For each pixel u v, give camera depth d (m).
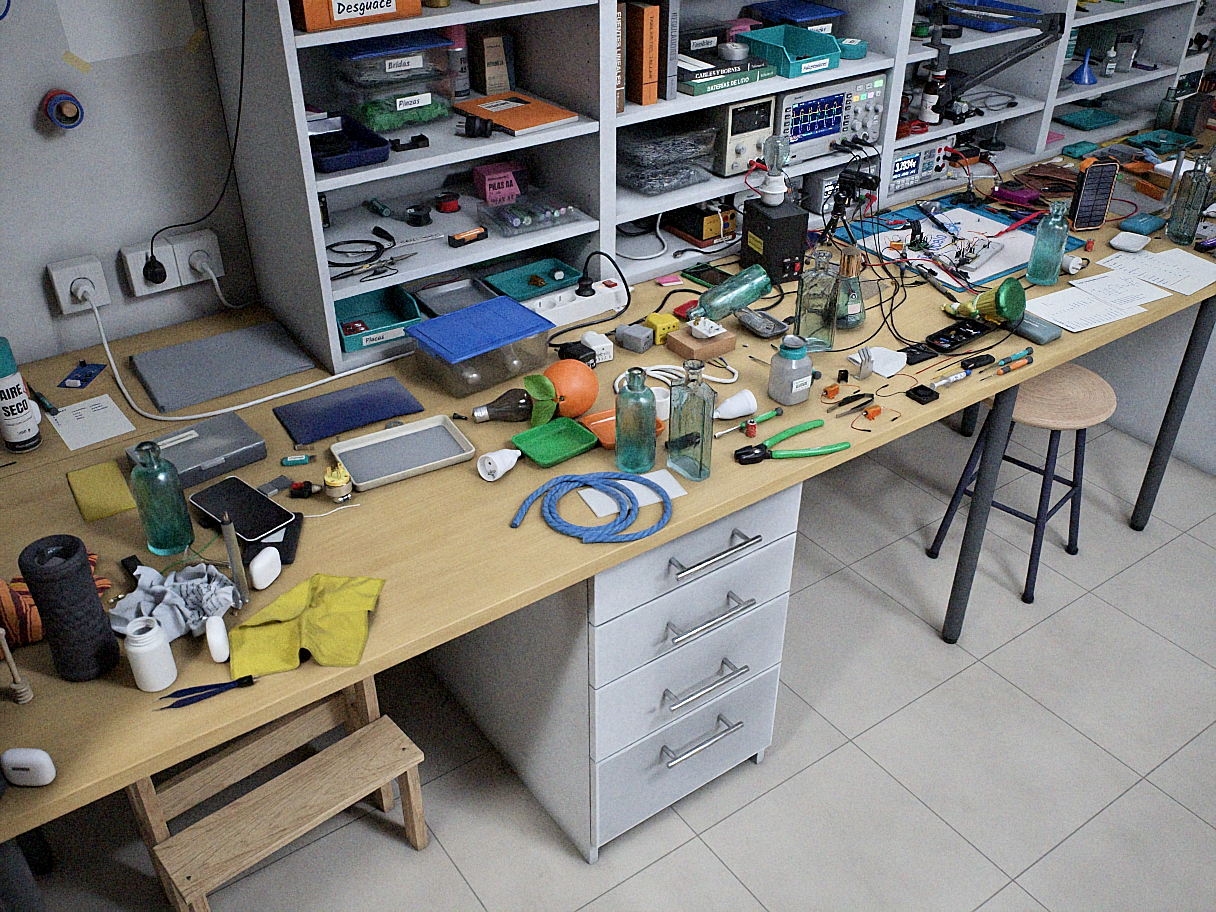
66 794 1.218
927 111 2.672
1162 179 2.763
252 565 1.477
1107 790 2.154
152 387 1.940
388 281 1.971
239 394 1.937
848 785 2.165
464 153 1.942
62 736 1.287
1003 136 2.991
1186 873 1.999
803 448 1.792
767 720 2.115
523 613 1.888
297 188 1.834
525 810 2.116
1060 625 2.546
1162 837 2.064
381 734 1.946
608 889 1.973
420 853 2.036
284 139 1.809
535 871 2.004
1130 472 3.061
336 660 1.388
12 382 1.721
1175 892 1.967
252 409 1.895
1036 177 2.816
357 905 1.947
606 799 1.913
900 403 1.910
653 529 1.599
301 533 1.607
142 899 1.957
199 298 2.173
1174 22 3.114
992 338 2.109
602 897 1.960
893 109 2.530
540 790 2.104
